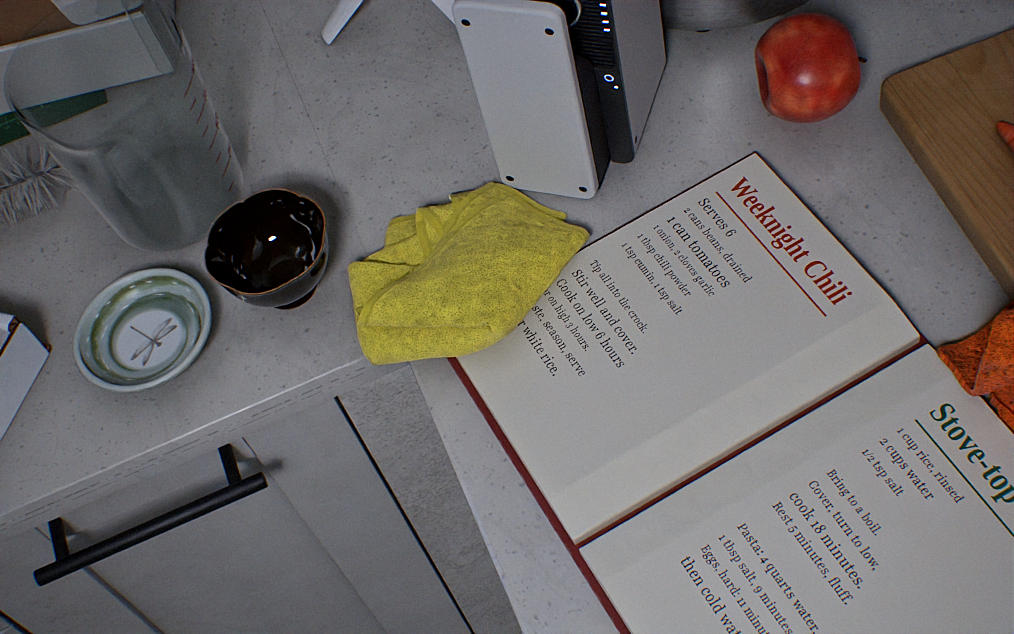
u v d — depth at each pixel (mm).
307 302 921
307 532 1114
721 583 747
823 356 811
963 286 835
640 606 748
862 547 743
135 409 900
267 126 1015
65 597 1038
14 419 914
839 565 741
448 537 1194
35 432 905
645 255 874
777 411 800
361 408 988
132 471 891
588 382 830
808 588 737
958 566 729
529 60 815
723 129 934
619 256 878
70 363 930
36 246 993
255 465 1010
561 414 821
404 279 869
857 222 874
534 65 817
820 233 857
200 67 1061
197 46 1075
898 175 887
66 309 956
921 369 795
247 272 918
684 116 946
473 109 986
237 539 1082
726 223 875
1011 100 875
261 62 1052
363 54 1036
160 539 1040
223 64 1058
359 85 1020
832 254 846
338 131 999
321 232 906
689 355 826
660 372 824
